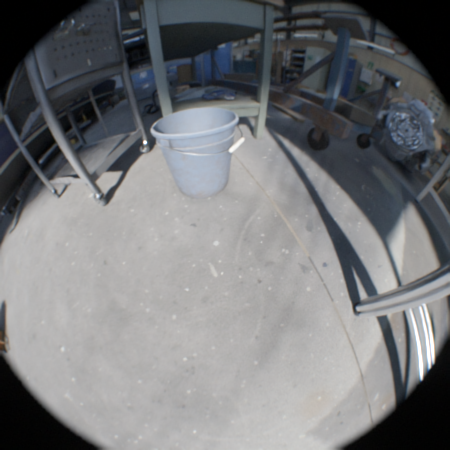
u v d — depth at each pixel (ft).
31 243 1.367
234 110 1.998
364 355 0.595
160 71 1.151
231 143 1.322
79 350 0.684
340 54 0.785
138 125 1.923
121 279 1.187
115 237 1.453
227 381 0.712
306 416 0.376
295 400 0.524
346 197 1.710
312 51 7.288
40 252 1.281
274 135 2.727
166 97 1.479
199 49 2.340
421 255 0.971
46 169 3.460
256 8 0.549
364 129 2.168
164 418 0.443
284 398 0.559
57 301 0.932
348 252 1.250
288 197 1.702
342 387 0.468
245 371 0.758
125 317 0.986
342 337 0.785
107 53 0.670
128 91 1.400
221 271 1.245
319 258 1.251
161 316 1.021
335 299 1.005
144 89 7.322
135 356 0.791
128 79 1.236
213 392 0.652
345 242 1.320
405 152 2.037
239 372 0.756
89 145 2.272
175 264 1.286
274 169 2.017
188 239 1.428
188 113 1.474
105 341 0.820
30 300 0.795
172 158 1.248
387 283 0.949
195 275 1.229
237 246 1.373
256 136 2.531
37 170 1.266
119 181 2.033
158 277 1.215
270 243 1.375
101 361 0.688
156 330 0.950
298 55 9.435
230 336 0.936
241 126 2.987
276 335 0.911
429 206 1.633
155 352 0.837
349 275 1.109
